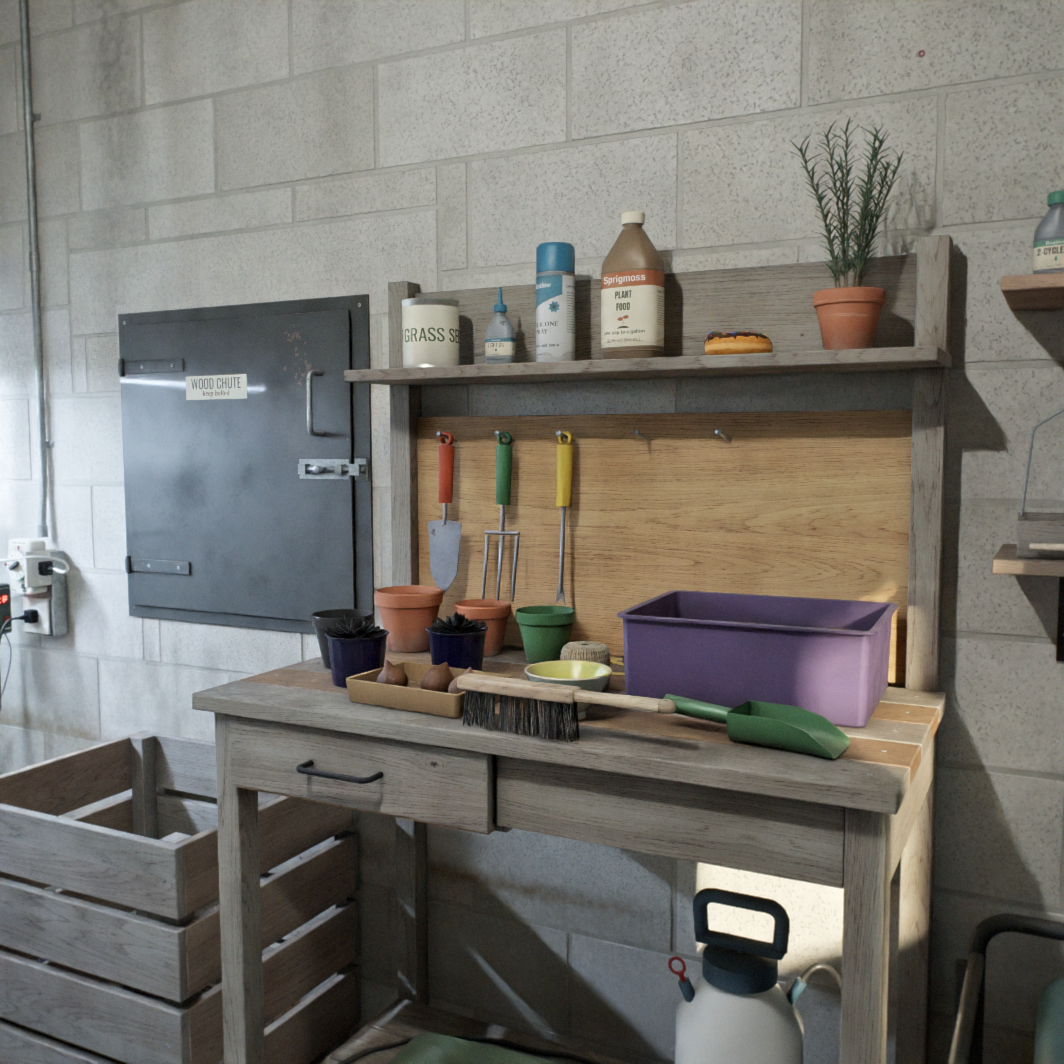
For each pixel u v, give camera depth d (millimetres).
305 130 2082
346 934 2116
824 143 1547
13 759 2635
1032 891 1584
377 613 2093
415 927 2042
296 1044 1988
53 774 2168
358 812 2155
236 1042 1625
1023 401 1539
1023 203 1518
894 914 1679
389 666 1531
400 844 2042
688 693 1453
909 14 1568
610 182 1803
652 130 1764
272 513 2178
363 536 2086
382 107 1998
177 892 1704
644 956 1884
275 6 2094
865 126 1609
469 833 2036
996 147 1529
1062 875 1566
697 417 1732
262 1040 1653
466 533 1950
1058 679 1546
